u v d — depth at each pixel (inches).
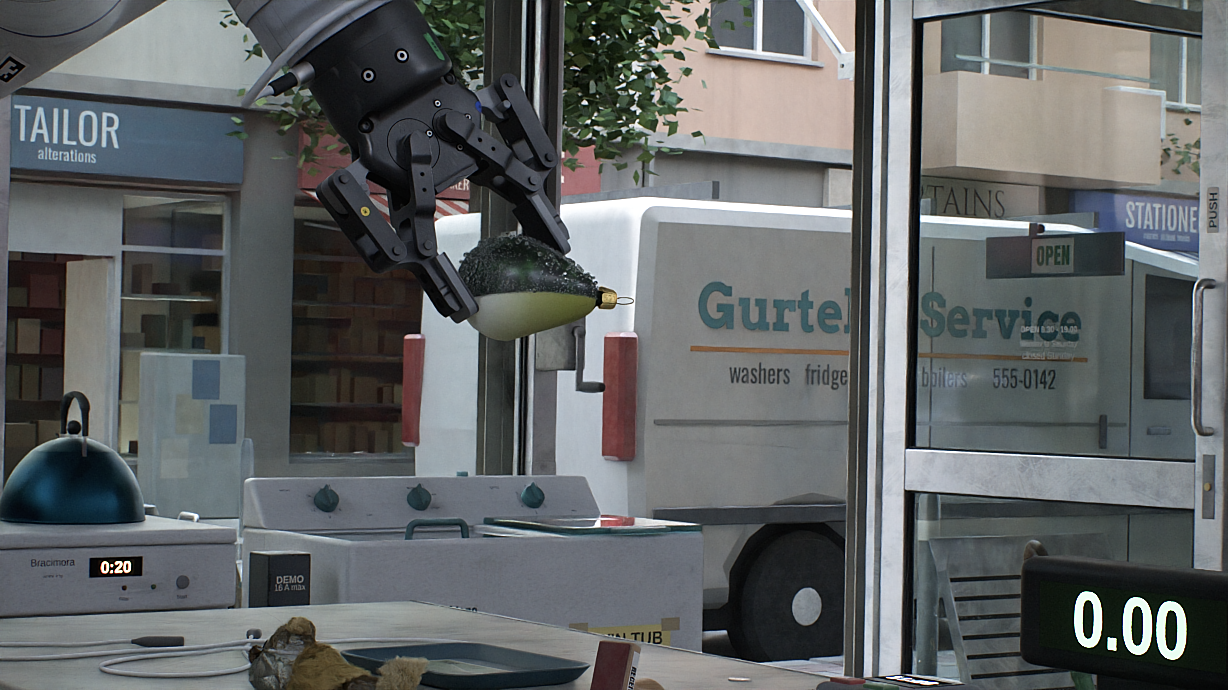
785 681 78.27
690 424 393.42
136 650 82.60
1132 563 48.40
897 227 224.24
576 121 717.32
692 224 393.67
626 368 385.66
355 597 155.89
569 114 703.99
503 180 51.35
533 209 50.79
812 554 409.61
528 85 203.91
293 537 162.96
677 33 706.10
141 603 146.26
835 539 417.72
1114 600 47.63
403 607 100.73
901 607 222.71
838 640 413.00
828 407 410.69
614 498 388.81
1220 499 195.34
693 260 393.79
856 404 232.98
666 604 170.55
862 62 233.44
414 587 158.47
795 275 406.43
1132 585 47.26
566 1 677.16
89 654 81.28
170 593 147.37
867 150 231.85
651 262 389.19
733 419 398.64
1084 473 206.37
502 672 74.29
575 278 50.24
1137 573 47.26
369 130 49.24
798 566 407.81
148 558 146.53
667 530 169.53
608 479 389.43
